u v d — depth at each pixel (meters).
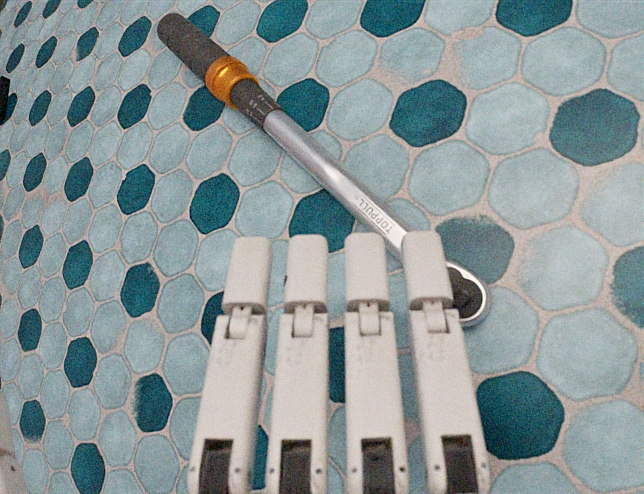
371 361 0.123
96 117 0.372
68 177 0.373
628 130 0.187
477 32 0.229
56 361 0.333
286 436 0.110
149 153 0.328
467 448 0.107
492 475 0.186
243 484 0.104
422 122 0.234
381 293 0.139
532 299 0.193
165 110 0.330
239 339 0.130
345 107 0.257
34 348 0.350
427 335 0.127
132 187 0.329
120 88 0.365
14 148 0.436
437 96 0.233
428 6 0.246
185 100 0.322
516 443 0.184
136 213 0.321
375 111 0.248
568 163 0.197
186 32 0.293
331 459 0.220
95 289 0.326
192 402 0.265
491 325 0.199
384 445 0.116
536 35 0.215
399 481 0.101
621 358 0.173
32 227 0.386
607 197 0.187
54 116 0.408
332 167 0.231
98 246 0.334
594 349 0.178
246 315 0.139
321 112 0.264
